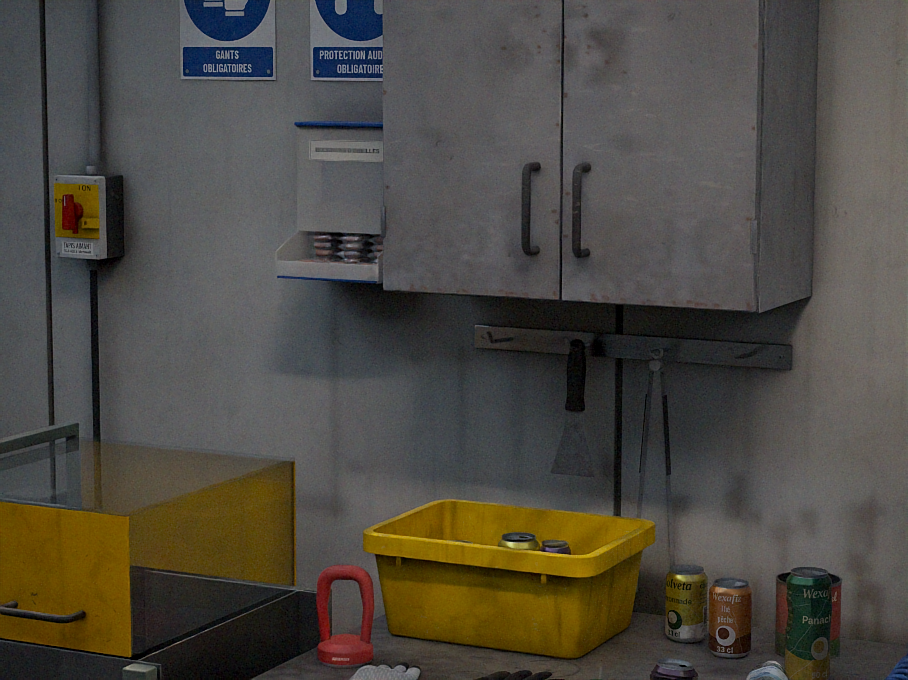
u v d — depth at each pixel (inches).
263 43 147.72
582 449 137.90
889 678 118.20
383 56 131.37
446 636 131.53
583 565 125.78
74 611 120.59
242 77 148.79
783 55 124.47
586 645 128.84
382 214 132.47
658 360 135.10
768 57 122.02
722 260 123.16
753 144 121.53
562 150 127.11
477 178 129.49
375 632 134.25
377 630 134.72
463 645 131.34
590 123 125.81
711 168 122.81
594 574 126.23
